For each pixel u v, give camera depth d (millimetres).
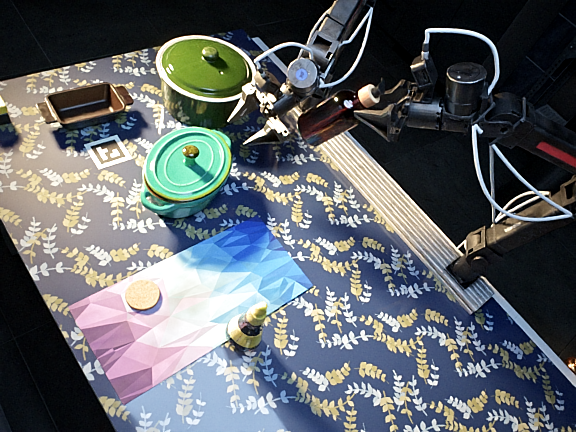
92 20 2419
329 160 1291
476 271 1063
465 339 1082
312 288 1047
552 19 2683
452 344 1065
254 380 897
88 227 981
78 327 863
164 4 2662
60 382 1437
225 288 987
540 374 1084
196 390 858
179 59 1150
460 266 1108
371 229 1192
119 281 934
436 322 1087
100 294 907
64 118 1118
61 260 925
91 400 1433
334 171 1272
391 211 1212
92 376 823
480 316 1131
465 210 2378
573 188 875
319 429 879
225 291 983
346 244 1143
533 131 765
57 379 1440
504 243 990
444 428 946
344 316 1030
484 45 2491
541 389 1062
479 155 2670
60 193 1008
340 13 1010
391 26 2908
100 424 1404
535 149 791
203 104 1143
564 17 2655
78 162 1065
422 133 2638
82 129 1121
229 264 1022
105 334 867
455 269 1126
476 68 746
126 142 1135
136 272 955
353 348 992
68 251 940
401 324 1058
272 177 1199
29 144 1056
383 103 884
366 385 953
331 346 981
